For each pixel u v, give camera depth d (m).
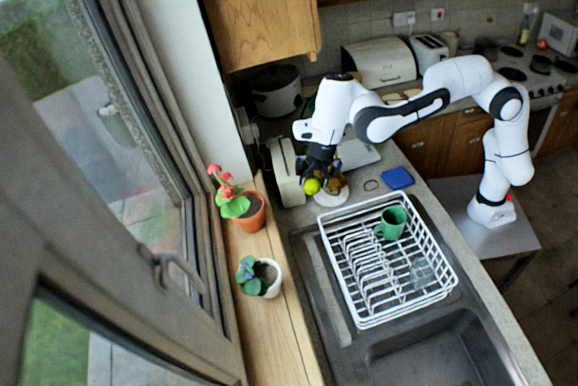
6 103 0.188
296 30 0.866
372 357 0.931
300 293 0.987
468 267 0.942
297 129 0.820
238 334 0.749
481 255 1.114
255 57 0.897
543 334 1.450
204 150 0.979
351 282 0.989
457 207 1.284
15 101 0.201
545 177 2.201
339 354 0.835
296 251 1.090
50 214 0.221
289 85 1.534
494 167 1.057
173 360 0.400
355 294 0.959
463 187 1.350
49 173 0.232
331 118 0.783
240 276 0.762
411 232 1.047
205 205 0.957
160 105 0.737
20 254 0.174
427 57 1.620
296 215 1.201
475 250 1.134
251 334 0.751
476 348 0.854
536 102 1.668
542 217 1.968
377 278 0.983
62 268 0.233
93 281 0.260
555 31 1.781
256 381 0.669
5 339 0.136
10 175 0.182
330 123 0.791
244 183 1.113
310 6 0.822
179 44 0.727
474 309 0.845
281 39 0.875
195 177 0.928
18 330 0.150
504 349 0.742
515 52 1.852
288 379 0.663
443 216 1.091
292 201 1.201
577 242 1.769
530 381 0.663
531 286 1.663
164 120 0.744
